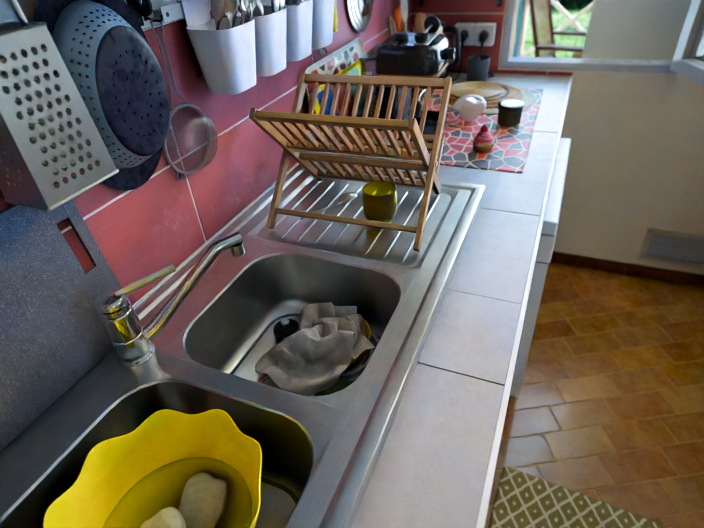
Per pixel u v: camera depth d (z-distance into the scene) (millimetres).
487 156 1418
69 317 756
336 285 1037
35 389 719
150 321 811
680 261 2252
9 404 688
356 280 1007
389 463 655
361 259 1002
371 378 745
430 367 786
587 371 1931
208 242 1078
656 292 2282
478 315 878
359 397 718
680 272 2282
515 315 872
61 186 634
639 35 2238
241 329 1018
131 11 777
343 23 1503
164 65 866
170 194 949
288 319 1046
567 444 1682
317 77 1142
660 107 1937
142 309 907
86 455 707
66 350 757
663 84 1890
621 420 1745
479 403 724
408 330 824
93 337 797
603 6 2233
